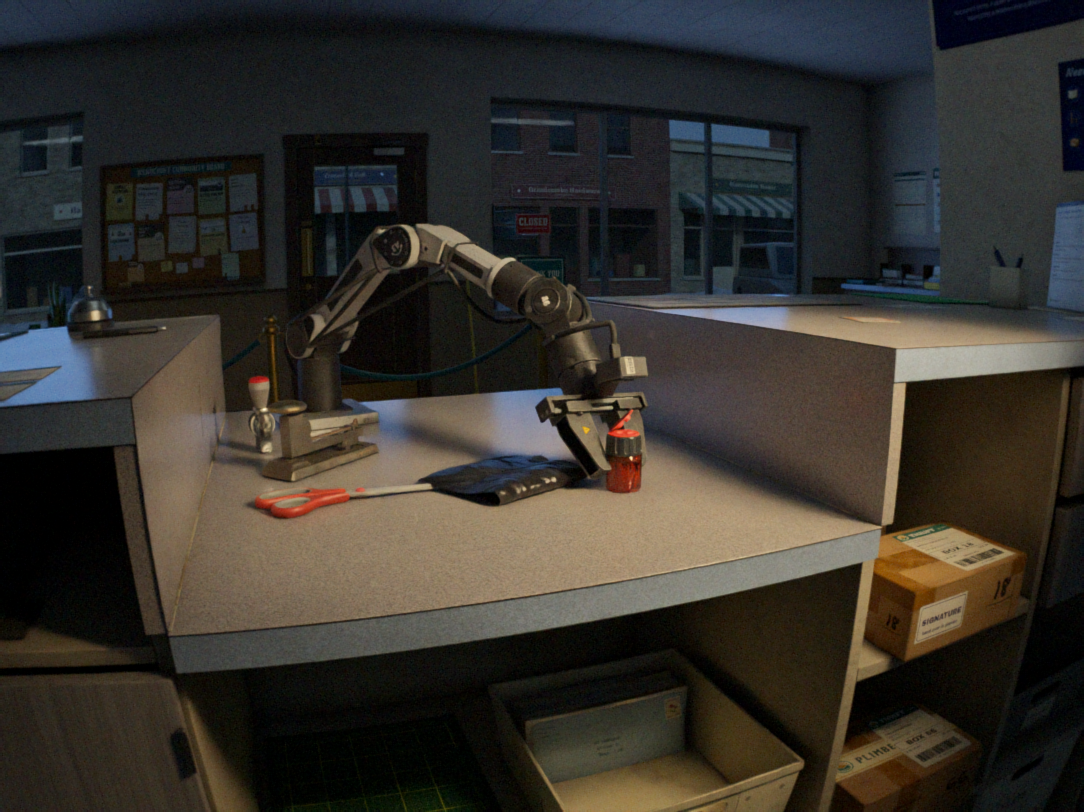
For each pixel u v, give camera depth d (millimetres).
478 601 593
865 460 745
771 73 6737
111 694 505
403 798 938
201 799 542
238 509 811
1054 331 910
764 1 4833
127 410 481
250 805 810
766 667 930
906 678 1134
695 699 1054
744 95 6680
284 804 903
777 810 835
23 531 622
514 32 5813
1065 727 1050
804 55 6205
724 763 970
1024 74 1502
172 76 5077
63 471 787
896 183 6965
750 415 941
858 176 7259
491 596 603
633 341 1237
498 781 986
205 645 525
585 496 859
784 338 863
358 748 1049
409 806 921
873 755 924
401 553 693
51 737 491
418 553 694
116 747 512
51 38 4474
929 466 1088
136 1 4127
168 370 663
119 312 5265
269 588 608
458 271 1026
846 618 781
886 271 7095
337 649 560
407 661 1184
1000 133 1612
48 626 542
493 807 925
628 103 6327
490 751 1058
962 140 1738
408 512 809
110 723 508
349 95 5569
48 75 4719
